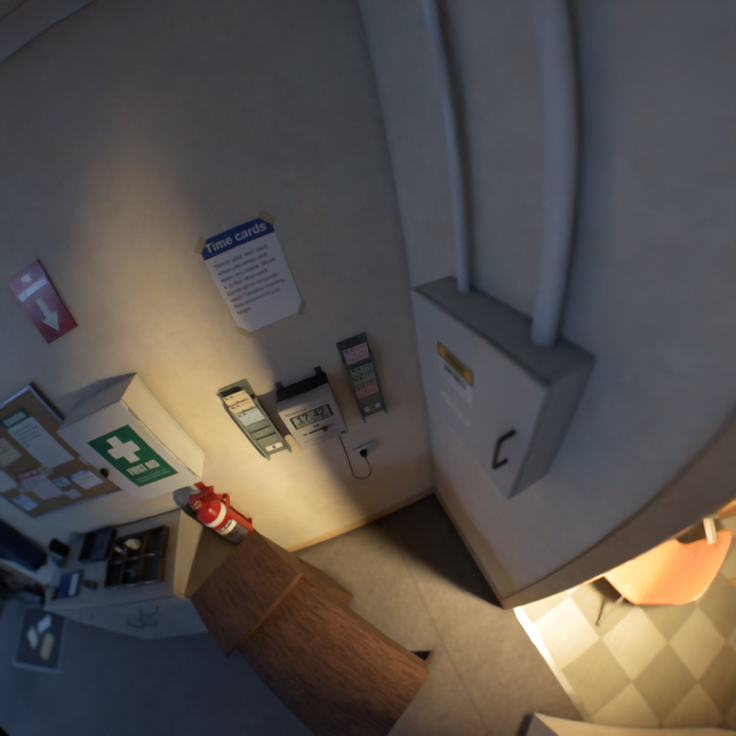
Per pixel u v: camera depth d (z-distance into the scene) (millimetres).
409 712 766
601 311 295
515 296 450
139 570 742
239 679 917
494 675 839
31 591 732
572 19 135
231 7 311
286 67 444
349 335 913
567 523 484
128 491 720
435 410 1150
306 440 923
